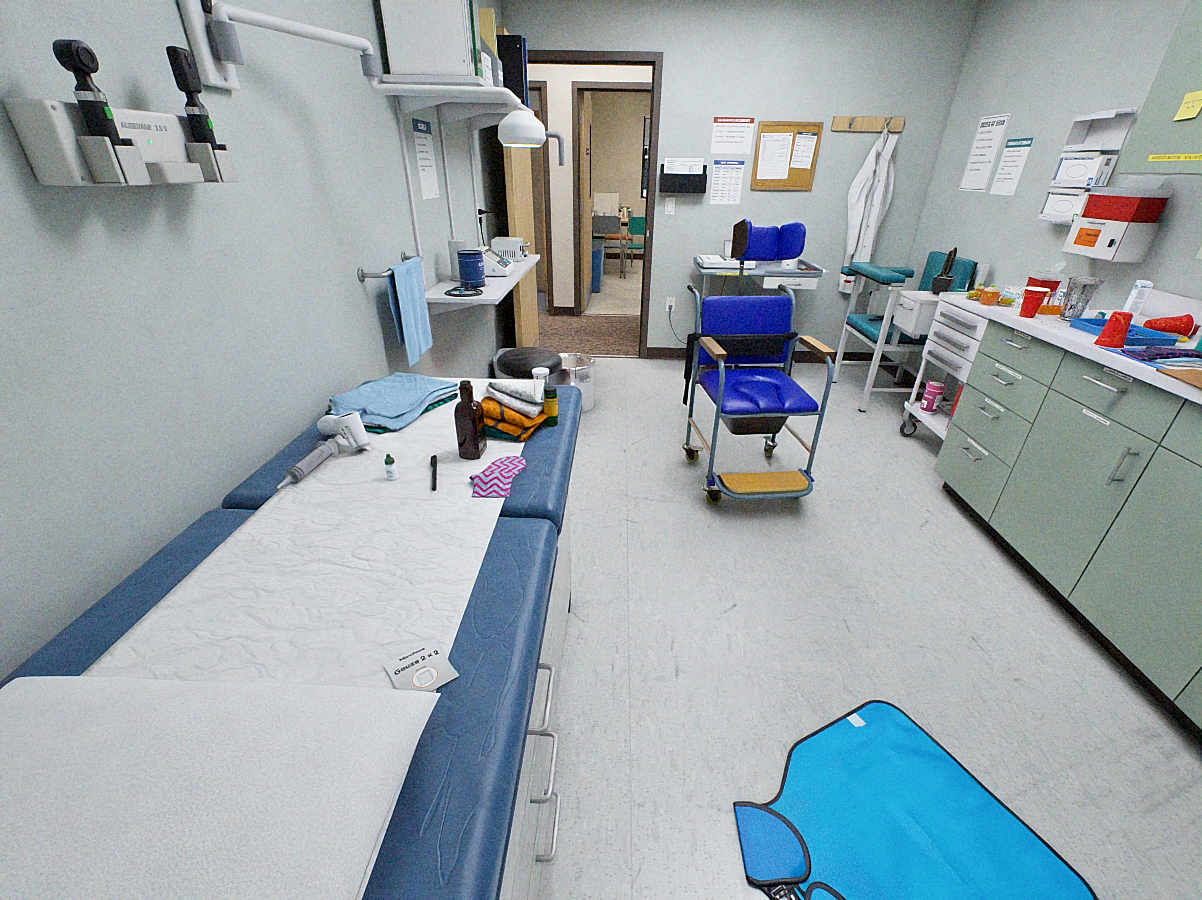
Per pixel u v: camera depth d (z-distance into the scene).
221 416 1.061
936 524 2.380
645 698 1.572
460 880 0.480
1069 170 2.466
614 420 3.304
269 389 1.206
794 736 1.474
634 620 1.843
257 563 0.853
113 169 0.723
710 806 1.308
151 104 0.884
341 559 0.865
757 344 2.546
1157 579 1.526
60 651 0.695
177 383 0.953
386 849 0.500
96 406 0.805
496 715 0.625
